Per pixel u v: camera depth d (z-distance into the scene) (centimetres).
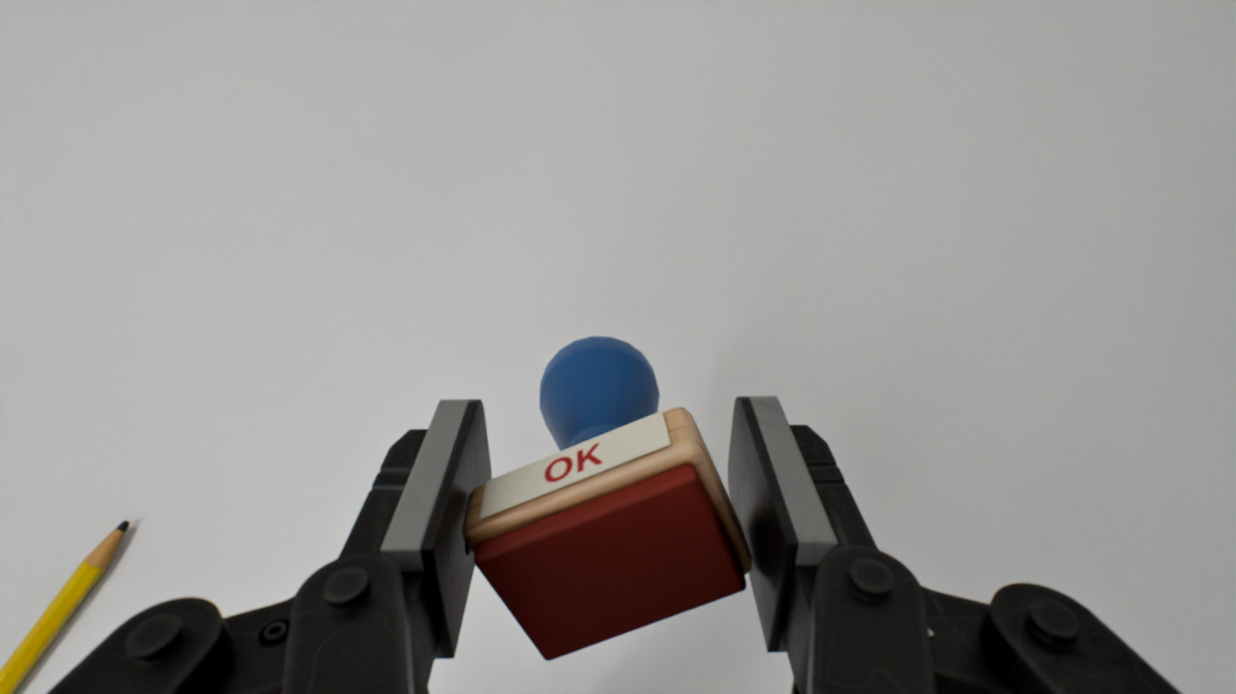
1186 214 23.2
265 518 22.3
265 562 22.1
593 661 21.3
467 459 10.3
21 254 24.1
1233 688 20.7
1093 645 6.9
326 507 22.3
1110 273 22.9
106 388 23.2
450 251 23.7
